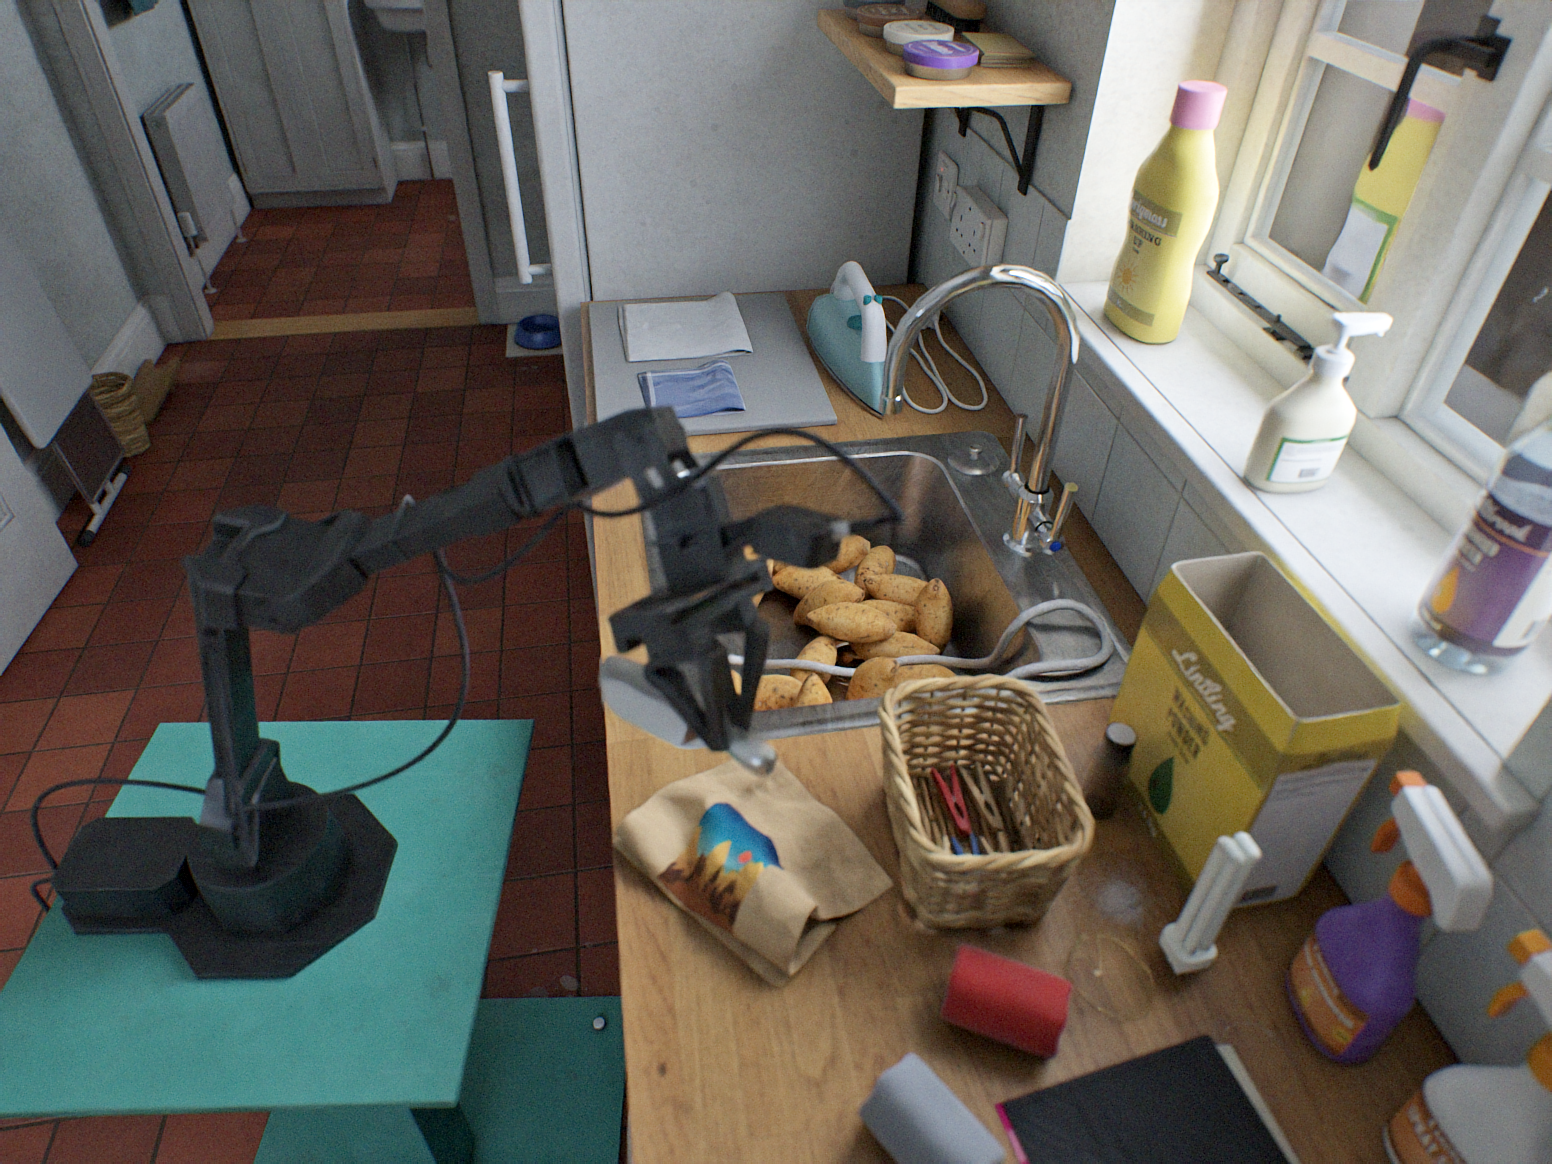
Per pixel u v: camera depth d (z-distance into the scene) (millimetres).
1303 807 762
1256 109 1135
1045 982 741
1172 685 840
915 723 911
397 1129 1263
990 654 1229
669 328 1631
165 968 931
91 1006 902
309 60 4140
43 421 2441
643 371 1527
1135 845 900
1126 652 1086
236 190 4317
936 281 1753
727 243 1754
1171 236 1087
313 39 4096
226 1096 845
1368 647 778
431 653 2344
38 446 2419
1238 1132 711
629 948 813
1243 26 1104
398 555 705
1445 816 656
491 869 1020
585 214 1681
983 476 1346
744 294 1778
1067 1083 735
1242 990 796
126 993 912
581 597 2506
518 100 3219
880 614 1260
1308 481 928
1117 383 1112
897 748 827
